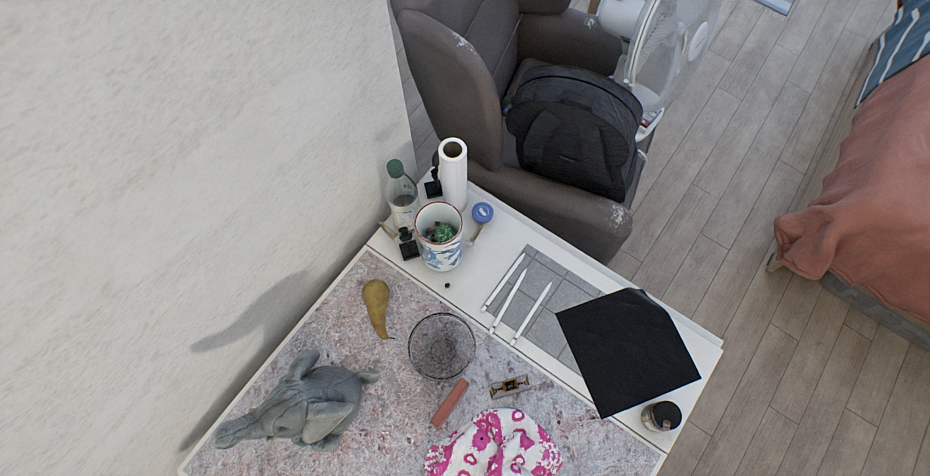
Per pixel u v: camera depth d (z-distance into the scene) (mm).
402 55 2394
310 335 1173
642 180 2165
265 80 728
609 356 1160
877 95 1835
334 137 955
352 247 1295
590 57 1794
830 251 1592
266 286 1049
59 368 683
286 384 936
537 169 1624
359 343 1167
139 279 730
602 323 1187
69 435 775
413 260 1242
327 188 1034
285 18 694
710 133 2253
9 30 435
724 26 2482
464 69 1135
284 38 714
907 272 1539
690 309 1963
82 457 831
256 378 1138
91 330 698
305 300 1239
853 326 1940
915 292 1553
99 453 864
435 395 1127
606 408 1120
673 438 1099
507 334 1178
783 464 1757
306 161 922
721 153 2217
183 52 588
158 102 597
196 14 574
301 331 1176
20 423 684
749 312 1960
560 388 1135
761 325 1941
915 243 1466
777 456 1767
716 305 1969
